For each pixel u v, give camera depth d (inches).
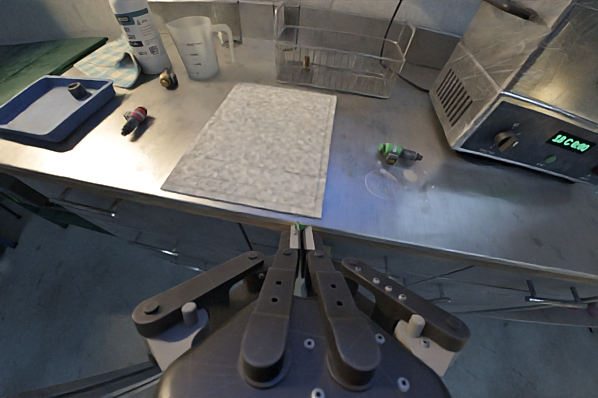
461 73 12.16
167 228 17.90
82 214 20.40
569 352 35.34
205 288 2.98
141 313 2.41
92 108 13.08
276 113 13.92
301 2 18.77
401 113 15.32
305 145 12.33
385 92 16.91
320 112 14.29
